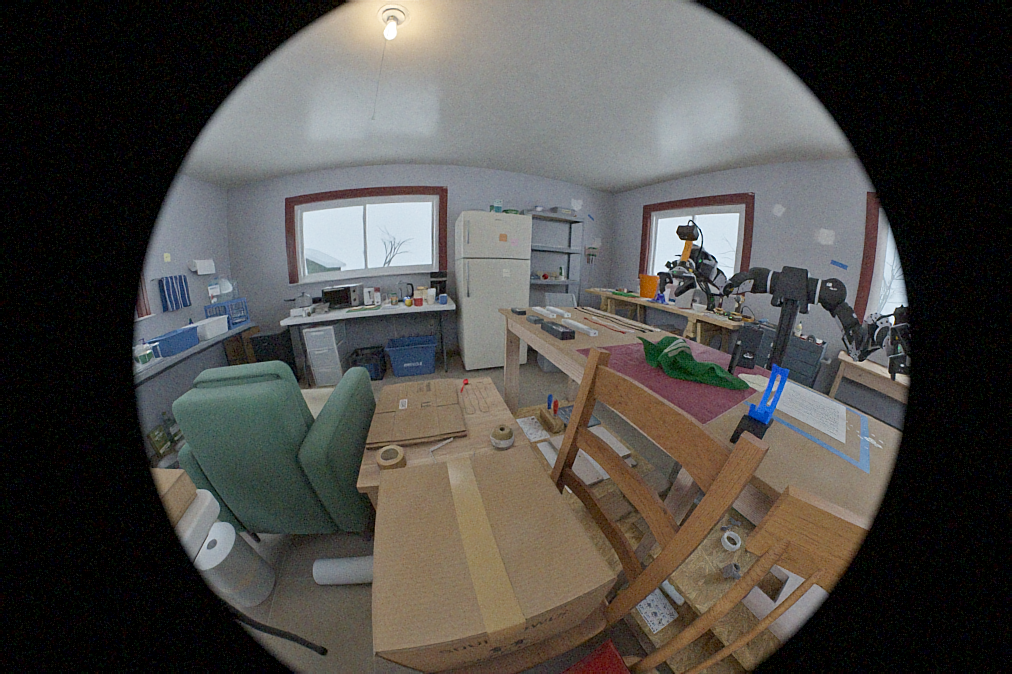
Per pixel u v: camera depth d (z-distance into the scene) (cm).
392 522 31.6
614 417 189.1
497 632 19.0
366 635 45.8
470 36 68.5
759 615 23.2
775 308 159.0
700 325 179.4
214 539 36.8
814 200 103.3
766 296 165.8
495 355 266.6
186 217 98.7
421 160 225.8
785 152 102.8
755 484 24.6
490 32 66.7
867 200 62.7
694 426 30.0
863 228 72.8
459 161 239.5
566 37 68.9
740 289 74.2
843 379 103.9
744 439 21.5
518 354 151.6
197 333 109.2
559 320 118.2
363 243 249.3
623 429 173.5
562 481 59.7
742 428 31.2
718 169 175.8
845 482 17.7
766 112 75.8
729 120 100.3
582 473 110.4
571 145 196.8
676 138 147.1
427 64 85.5
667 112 116.7
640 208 295.7
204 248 132.0
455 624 19.0
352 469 75.9
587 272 366.6
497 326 256.6
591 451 52.0
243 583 36.3
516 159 238.5
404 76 92.0
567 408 170.7
